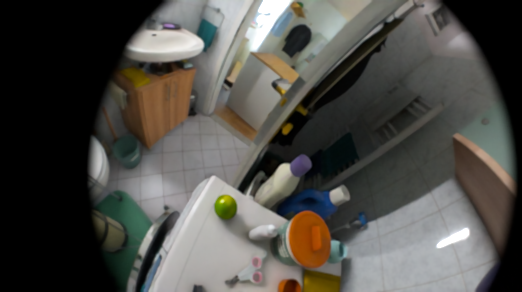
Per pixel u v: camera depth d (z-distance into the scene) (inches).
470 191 7.95
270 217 14.39
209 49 29.83
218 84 40.96
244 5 20.48
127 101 14.00
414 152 18.81
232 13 22.15
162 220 11.02
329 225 27.86
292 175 14.34
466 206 8.63
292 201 18.39
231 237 10.51
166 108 25.14
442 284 7.21
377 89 34.96
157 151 29.20
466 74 11.49
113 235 8.75
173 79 21.28
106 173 9.74
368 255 17.19
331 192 17.09
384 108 25.13
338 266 17.33
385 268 13.92
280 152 59.31
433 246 10.31
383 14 4.88
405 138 21.79
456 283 6.06
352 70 24.03
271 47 102.80
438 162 14.14
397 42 23.12
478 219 6.85
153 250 8.59
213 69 35.29
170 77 19.77
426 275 9.22
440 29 15.10
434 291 7.48
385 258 14.79
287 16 68.45
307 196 16.87
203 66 34.06
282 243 10.79
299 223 11.23
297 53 114.43
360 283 15.32
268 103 57.47
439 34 15.70
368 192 24.02
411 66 26.43
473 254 5.96
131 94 13.01
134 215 15.62
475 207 7.46
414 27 18.21
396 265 12.96
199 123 45.62
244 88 54.08
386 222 17.81
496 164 3.65
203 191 10.64
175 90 23.63
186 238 7.72
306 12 73.30
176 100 27.55
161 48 14.84
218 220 10.40
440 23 13.55
